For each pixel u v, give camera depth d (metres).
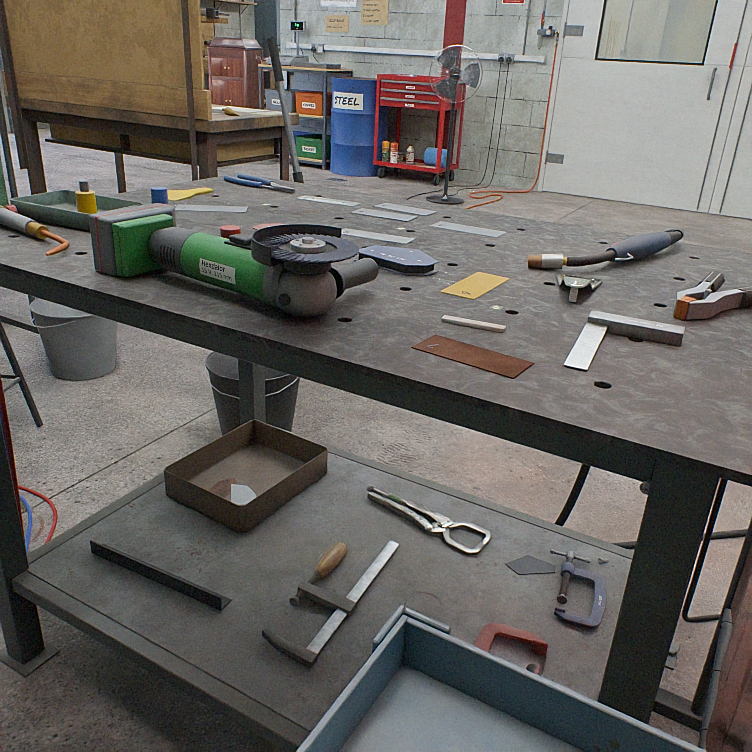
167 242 0.901
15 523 1.312
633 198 6.313
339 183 6.585
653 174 6.165
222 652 1.199
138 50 2.647
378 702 0.383
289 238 0.837
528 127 6.561
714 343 0.817
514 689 0.371
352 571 1.399
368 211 1.377
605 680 0.714
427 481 1.704
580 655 1.231
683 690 1.444
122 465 2.096
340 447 2.250
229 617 1.272
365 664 0.365
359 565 1.416
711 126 5.826
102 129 2.915
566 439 0.655
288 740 1.055
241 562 1.407
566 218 5.637
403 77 6.432
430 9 6.643
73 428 2.278
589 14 5.993
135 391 2.536
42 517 1.855
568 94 6.289
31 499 1.923
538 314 0.880
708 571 1.787
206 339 0.849
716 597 1.701
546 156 6.551
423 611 1.308
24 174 6.210
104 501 1.931
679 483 0.605
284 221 1.273
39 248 1.038
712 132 5.837
